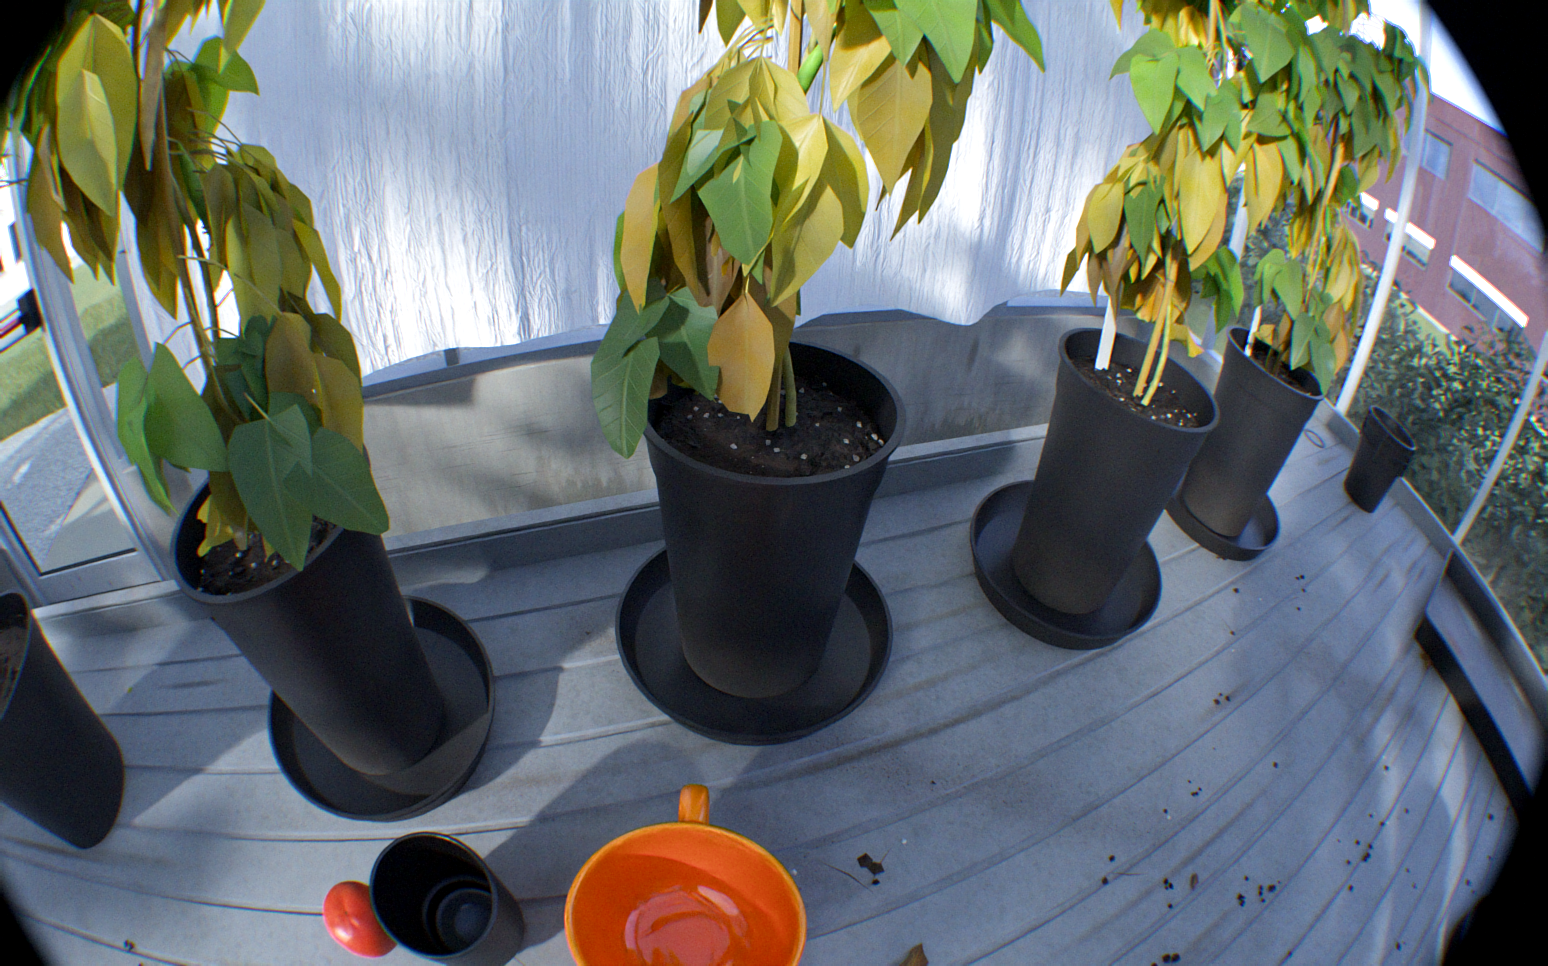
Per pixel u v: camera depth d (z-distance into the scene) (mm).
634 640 540
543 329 1216
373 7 732
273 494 220
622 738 474
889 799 441
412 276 1110
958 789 448
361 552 325
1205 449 653
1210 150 288
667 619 560
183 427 196
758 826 424
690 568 421
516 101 907
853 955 346
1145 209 341
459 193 994
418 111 889
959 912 366
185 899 276
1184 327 452
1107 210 364
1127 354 528
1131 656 535
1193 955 297
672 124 267
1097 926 340
